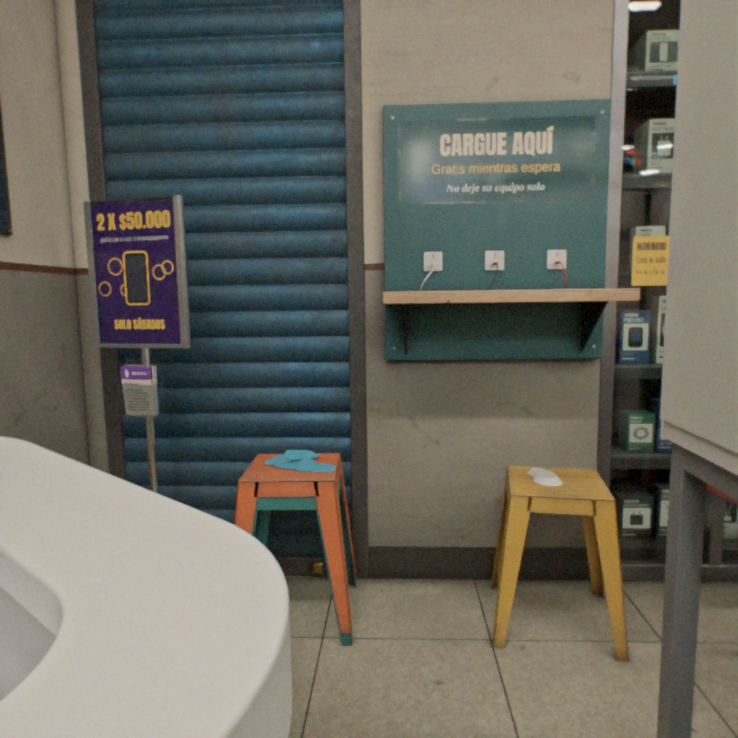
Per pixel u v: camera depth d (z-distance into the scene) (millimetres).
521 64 1825
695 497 901
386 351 1918
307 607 1880
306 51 1864
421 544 2039
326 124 1894
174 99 1904
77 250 1959
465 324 1895
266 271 1958
